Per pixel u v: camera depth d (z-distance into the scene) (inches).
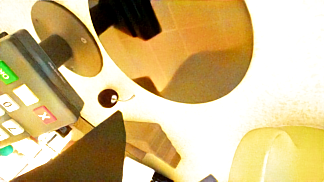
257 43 5.88
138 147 13.59
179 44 7.03
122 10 7.24
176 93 8.81
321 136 6.52
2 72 6.17
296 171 5.92
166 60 7.81
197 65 7.26
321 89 5.86
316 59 5.40
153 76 8.79
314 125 6.76
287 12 5.01
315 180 5.70
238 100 7.61
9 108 6.92
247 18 5.43
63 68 12.47
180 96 8.82
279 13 5.10
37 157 106.28
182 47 7.05
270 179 6.18
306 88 6.05
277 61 5.94
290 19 5.07
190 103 8.81
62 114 7.18
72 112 7.28
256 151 4.97
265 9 5.20
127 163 15.04
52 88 6.75
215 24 5.96
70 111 7.21
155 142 11.30
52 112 7.13
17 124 7.42
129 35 7.87
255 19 5.47
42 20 9.77
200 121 9.53
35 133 7.67
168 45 7.29
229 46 6.21
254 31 5.69
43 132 7.65
